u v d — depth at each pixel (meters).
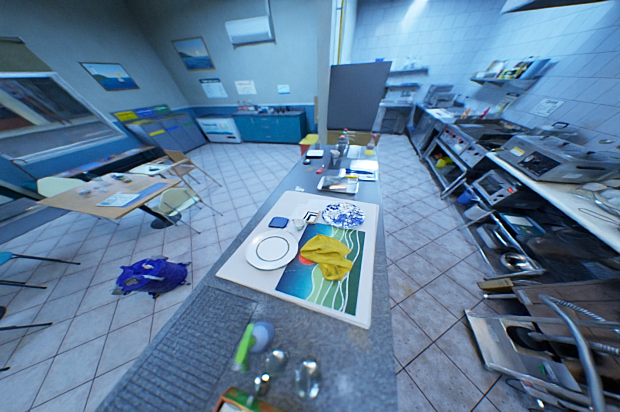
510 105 2.154
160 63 3.552
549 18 1.908
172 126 3.635
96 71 2.738
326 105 2.296
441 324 1.130
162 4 2.770
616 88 1.273
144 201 1.402
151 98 3.535
